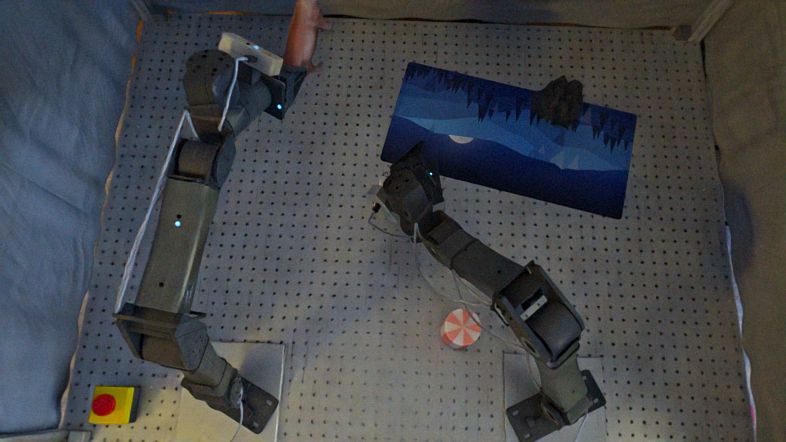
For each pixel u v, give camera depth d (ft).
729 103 4.120
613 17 4.456
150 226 4.068
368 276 3.964
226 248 4.021
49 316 3.536
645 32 4.563
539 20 4.560
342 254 4.011
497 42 4.531
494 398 3.725
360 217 4.093
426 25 4.579
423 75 4.435
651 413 3.701
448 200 4.133
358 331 3.852
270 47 4.511
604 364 3.792
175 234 2.403
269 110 2.888
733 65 4.104
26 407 3.351
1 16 3.011
